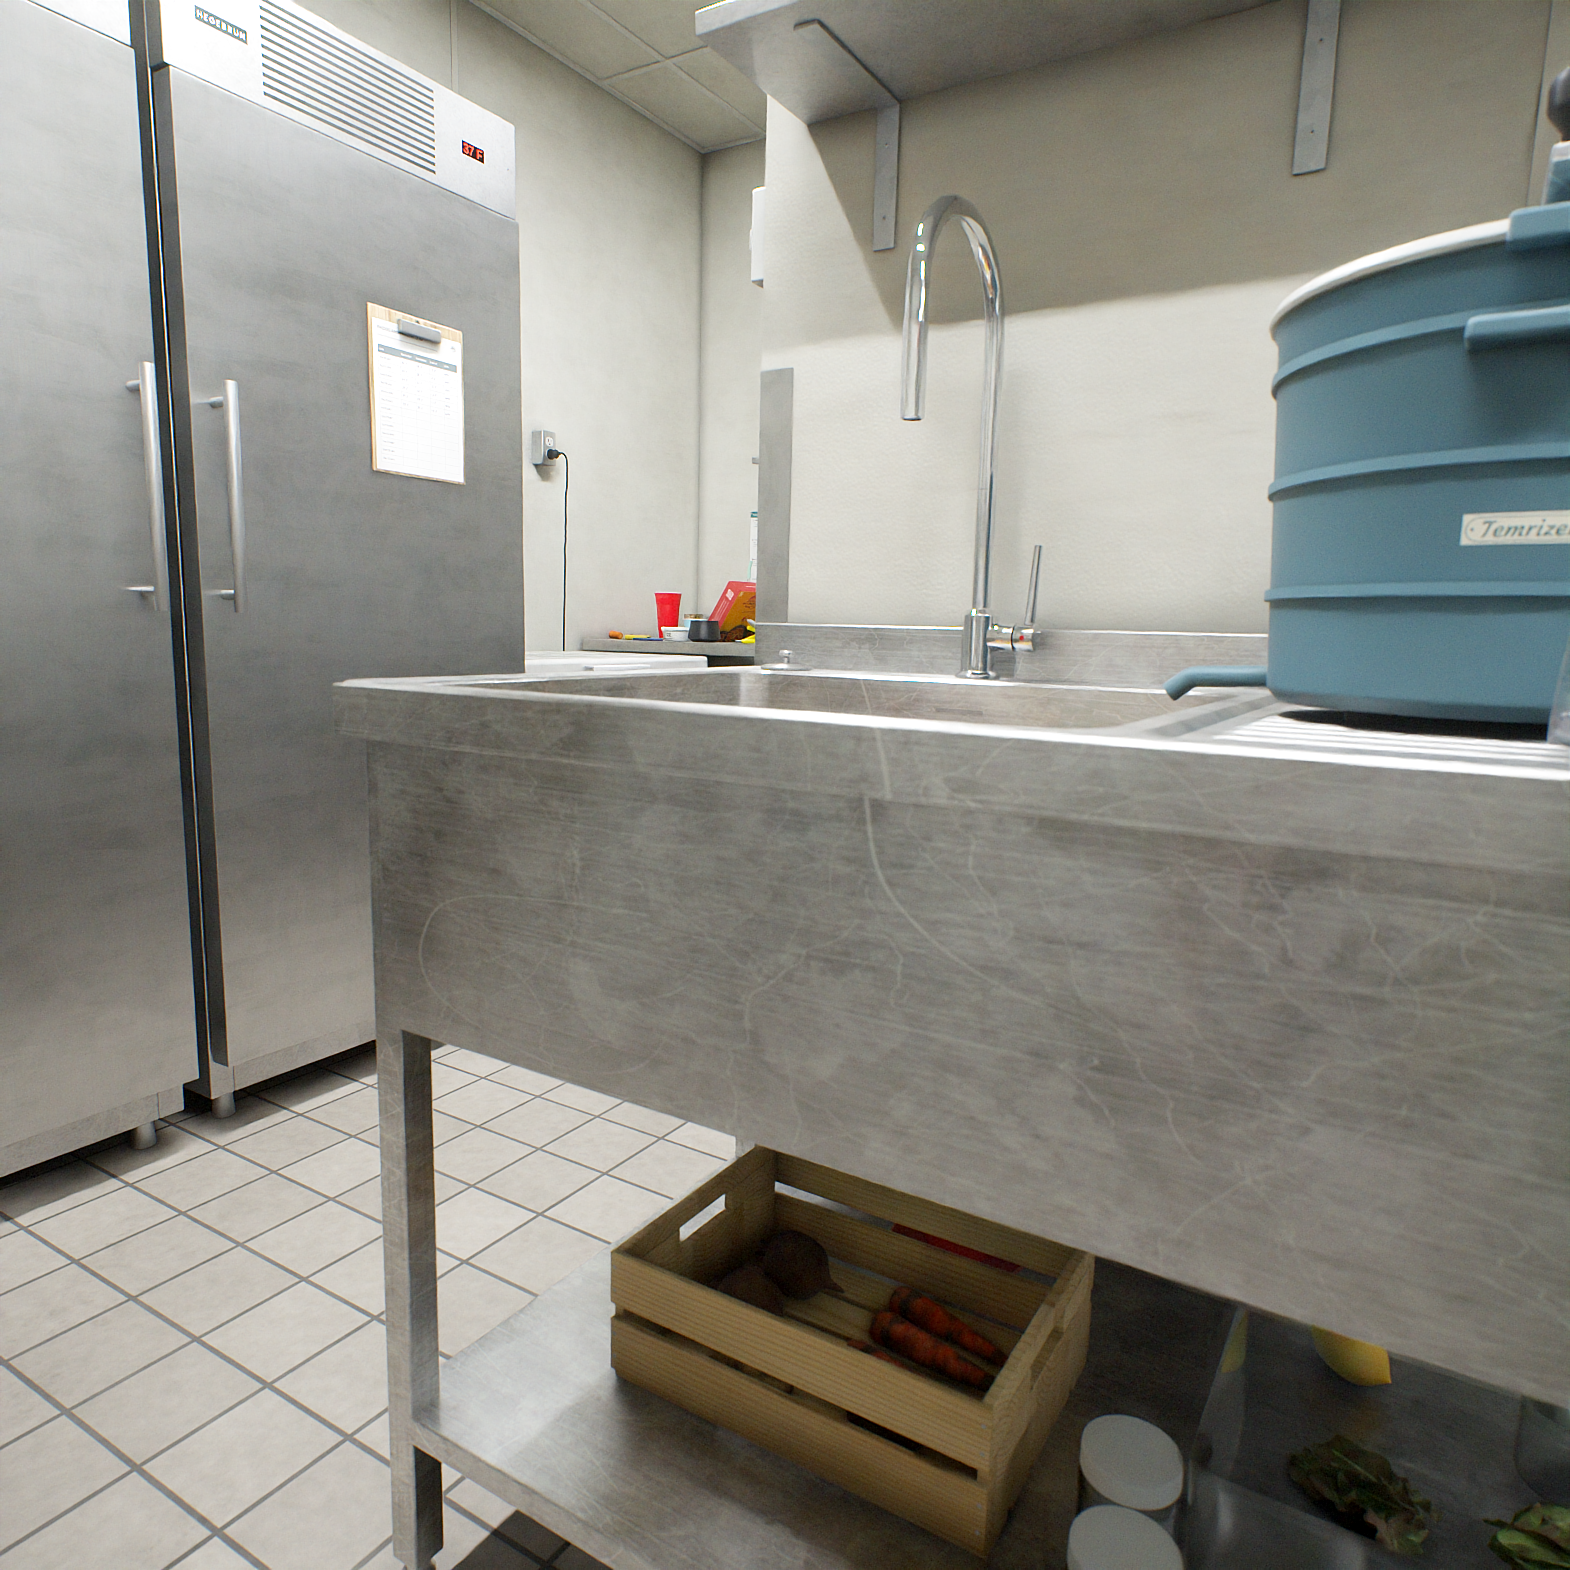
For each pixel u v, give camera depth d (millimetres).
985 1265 1180
